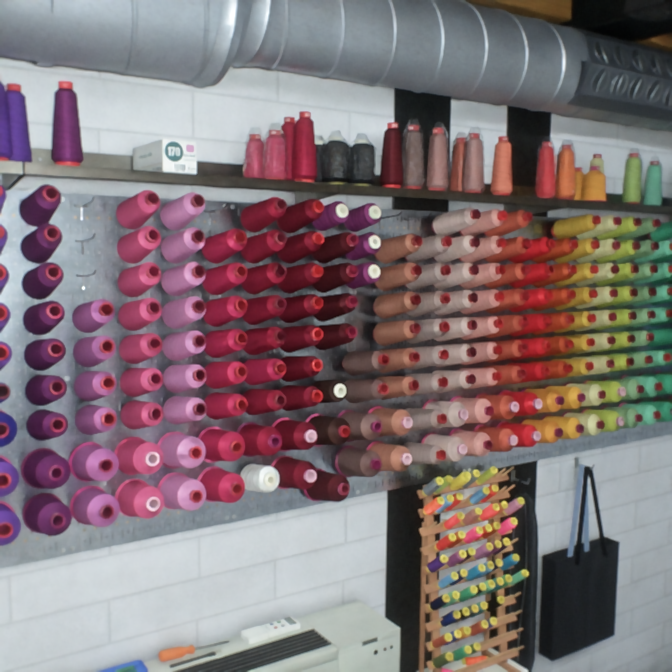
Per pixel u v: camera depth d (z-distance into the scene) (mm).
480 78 1860
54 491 1702
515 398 2365
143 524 1824
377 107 2099
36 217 1539
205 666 1863
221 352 1785
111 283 1726
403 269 1996
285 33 1548
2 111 1435
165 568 1889
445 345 2198
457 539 2209
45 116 1636
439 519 2374
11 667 1709
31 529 1664
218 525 1957
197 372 1718
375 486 2198
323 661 1932
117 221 1720
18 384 1638
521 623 2536
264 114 1915
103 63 1420
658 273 2612
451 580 2193
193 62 1471
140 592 1861
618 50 2296
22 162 1432
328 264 2062
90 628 1799
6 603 1690
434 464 2314
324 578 2156
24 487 1666
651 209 2479
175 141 1595
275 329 1795
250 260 1857
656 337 2738
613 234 2526
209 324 1826
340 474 2104
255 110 1901
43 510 1579
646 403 2797
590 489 2766
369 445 2164
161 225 1777
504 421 2453
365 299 2115
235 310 1723
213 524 1926
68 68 1651
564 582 2624
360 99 2066
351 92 2048
